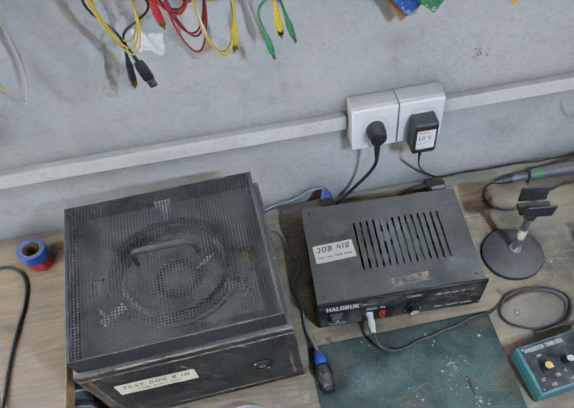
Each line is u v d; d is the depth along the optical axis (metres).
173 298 0.788
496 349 0.915
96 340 0.691
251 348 0.756
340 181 1.064
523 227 0.926
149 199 0.823
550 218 1.053
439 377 0.892
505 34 0.842
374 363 0.907
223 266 0.743
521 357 0.866
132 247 0.762
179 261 0.749
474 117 0.989
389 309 0.919
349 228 0.945
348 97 0.878
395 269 0.901
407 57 0.839
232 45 0.674
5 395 0.834
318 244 0.930
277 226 1.057
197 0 0.690
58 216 0.976
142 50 0.733
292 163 0.989
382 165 1.049
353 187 1.048
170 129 0.860
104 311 0.751
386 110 0.872
